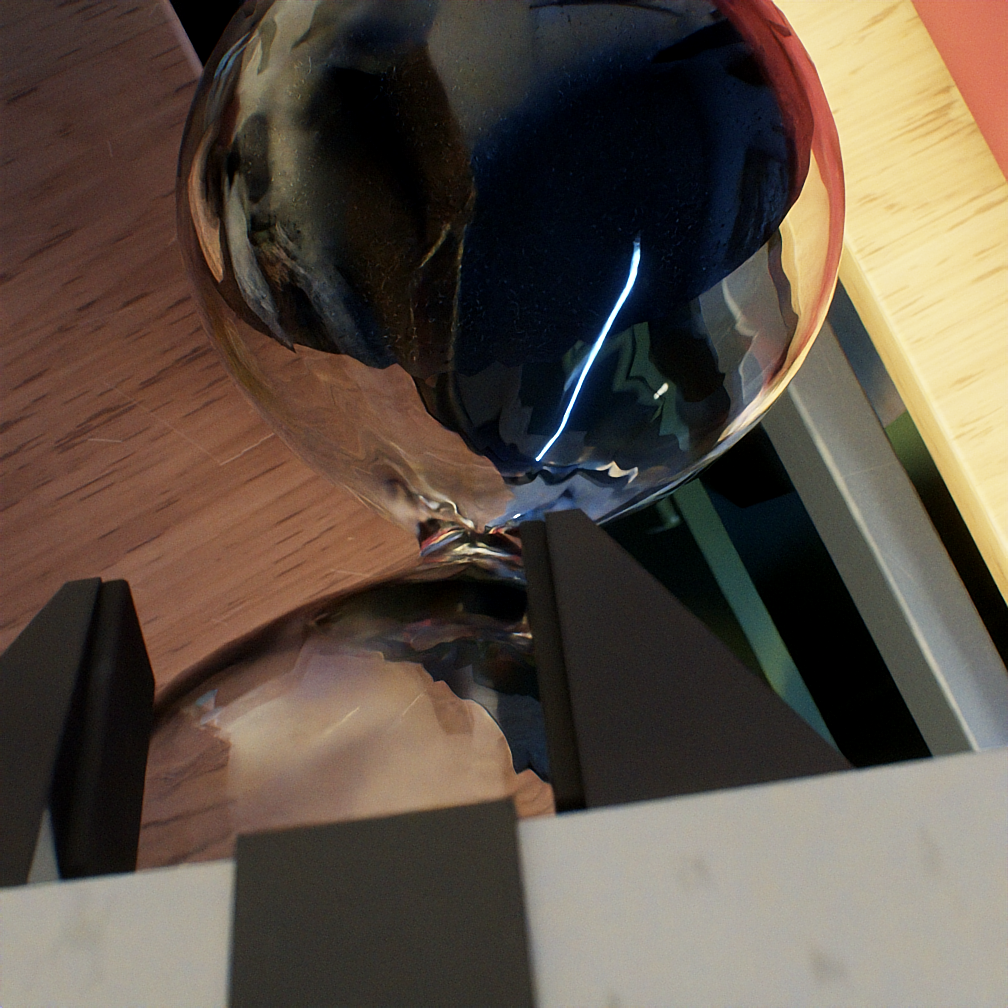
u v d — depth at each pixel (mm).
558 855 92
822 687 1045
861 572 522
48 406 382
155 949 90
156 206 390
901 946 85
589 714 134
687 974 85
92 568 381
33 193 385
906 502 513
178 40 394
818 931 86
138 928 91
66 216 386
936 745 531
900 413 963
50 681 146
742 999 84
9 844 128
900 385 510
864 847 90
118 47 391
